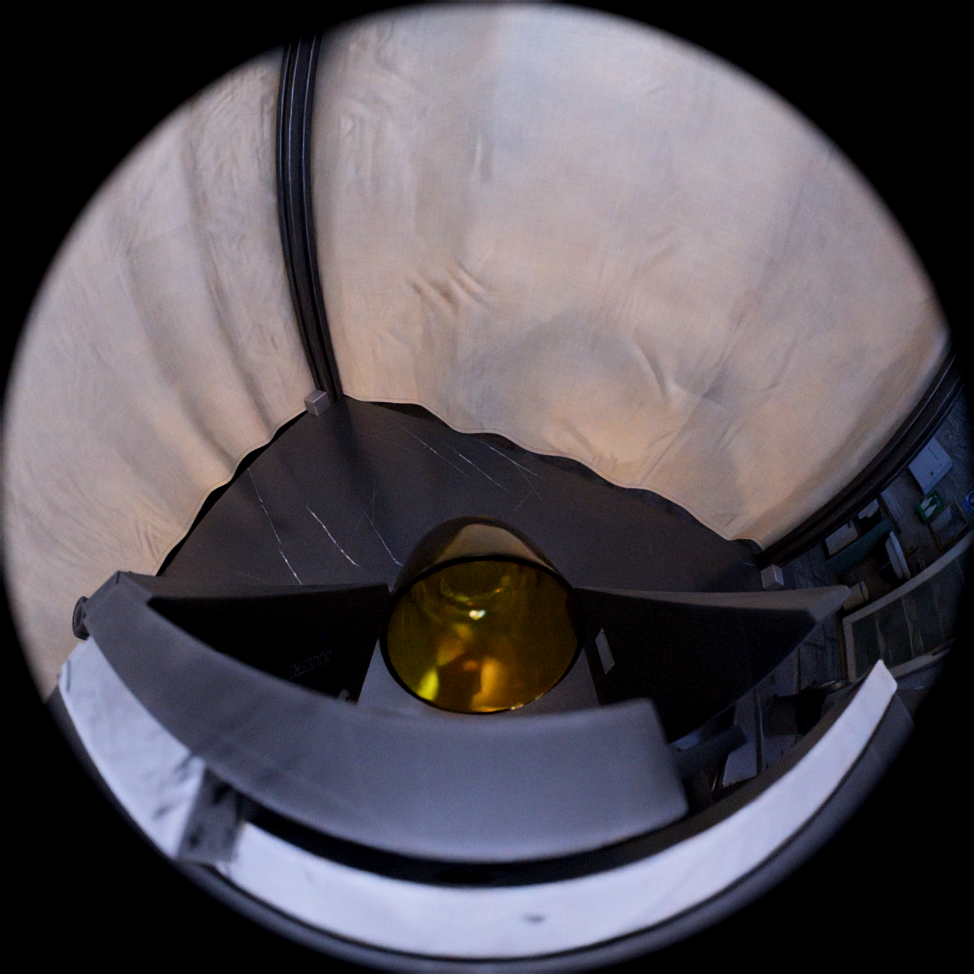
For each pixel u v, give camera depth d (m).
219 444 0.308
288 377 0.396
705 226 0.127
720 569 0.346
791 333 0.149
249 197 0.127
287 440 0.413
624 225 0.166
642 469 0.393
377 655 0.239
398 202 0.212
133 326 0.091
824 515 0.220
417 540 0.332
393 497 0.367
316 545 0.305
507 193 0.174
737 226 0.103
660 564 0.345
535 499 0.394
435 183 0.186
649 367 0.282
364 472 0.388
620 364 0.303
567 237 0.201
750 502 0.318
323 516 0.333
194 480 0.279
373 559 0.308
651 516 0.400
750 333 0.182
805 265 0.083
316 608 0.053
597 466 0.436
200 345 0.208
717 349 0.214
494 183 0.165
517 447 1.519
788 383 0.190
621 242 0.182
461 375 0.379
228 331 0.239
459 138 0.129
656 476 0.407
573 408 0.374
